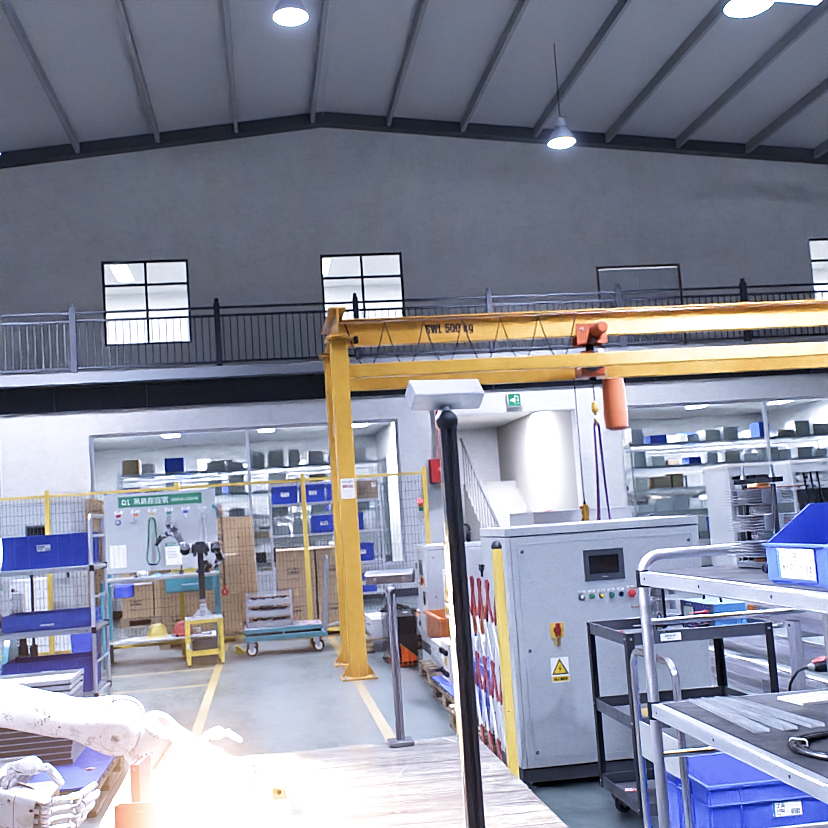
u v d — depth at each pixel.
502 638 3.810
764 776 3.697
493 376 10.302
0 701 1.979
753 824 3.286
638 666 5.152
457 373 9.382
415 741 2.609
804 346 9.778
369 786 2.202
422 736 6.422
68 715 1.996
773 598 1.974
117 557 11.355
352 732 6.689
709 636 4.215
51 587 11.307
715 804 3.276
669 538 5.235
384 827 1.904
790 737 2.185
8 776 1.577
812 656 5.515
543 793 4.965
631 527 5.214
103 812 5.182
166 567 11.413
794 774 1.935
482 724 4.296
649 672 2.656
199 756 2.077
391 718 7.065
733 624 4.235
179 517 11.482
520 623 5.094
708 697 4.712
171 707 8.140
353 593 8.972
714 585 2.231
